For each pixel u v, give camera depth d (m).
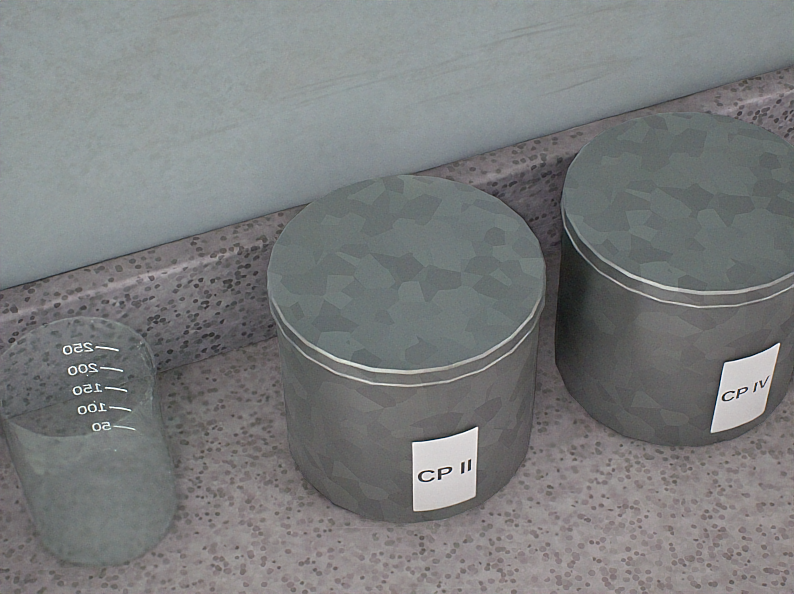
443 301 0.697
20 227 0.745
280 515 0.755
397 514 0.743
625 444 0.781
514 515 0.753
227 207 0.787
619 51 0.818
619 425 0.779
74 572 0.735
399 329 0.686
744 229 0.725
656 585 0.726
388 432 0.701
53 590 0.728
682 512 0.753
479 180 0.811
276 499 0.762
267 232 0.786
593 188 0.744
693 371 0.737
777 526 0.747
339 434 0.714
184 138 0.747
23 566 0.738
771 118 0.865
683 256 0.713
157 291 0.776
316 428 0.724
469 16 0.763
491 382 0.694
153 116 0.731
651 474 0.769
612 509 0.755
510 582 0.728
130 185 0.754
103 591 0.728
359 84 0.766
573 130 0.836
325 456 0.733
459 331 0.684
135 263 0.773
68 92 0.704
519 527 0.749
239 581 0.730
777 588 0.724
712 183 0.746
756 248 0.716
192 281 0.780
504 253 0.716
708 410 0.757
